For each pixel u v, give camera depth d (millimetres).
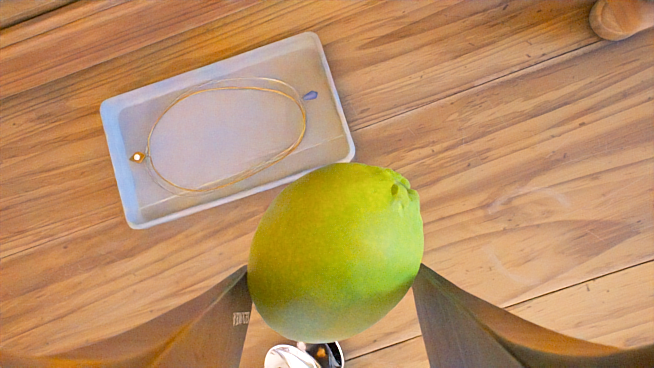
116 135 328
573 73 301
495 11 312
